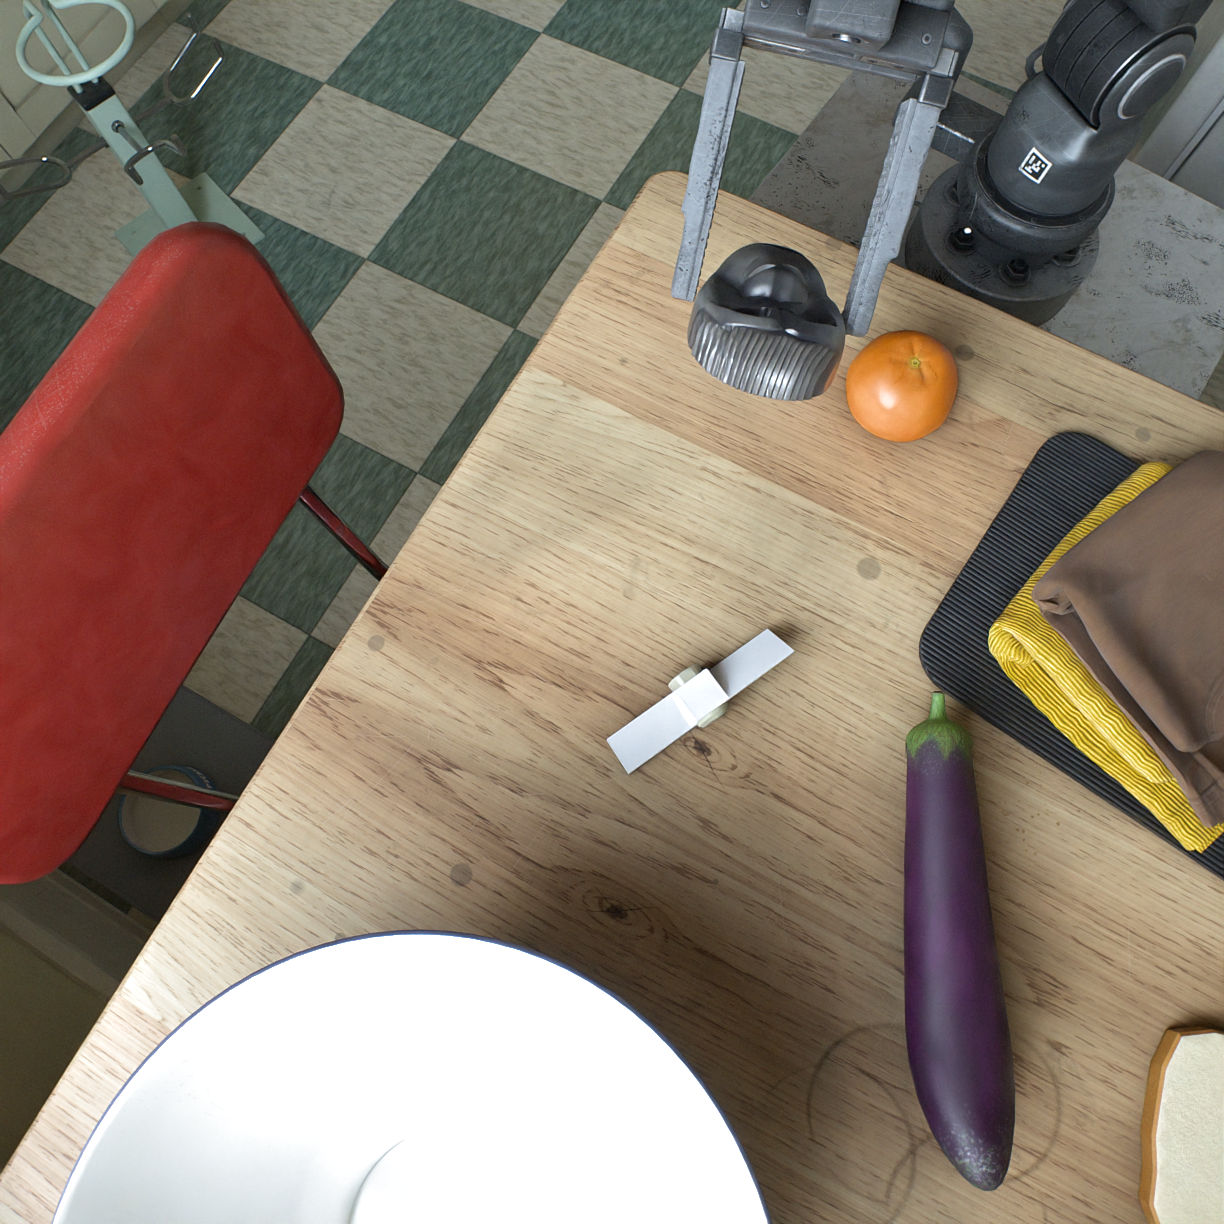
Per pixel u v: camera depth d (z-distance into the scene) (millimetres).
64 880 1143
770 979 422
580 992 345
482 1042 384
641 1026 330
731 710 461
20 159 1206
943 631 468
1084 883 433
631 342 528
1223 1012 414
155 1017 419
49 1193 396
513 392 519
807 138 755
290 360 524
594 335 530
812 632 473
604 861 439
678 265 381
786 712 461
